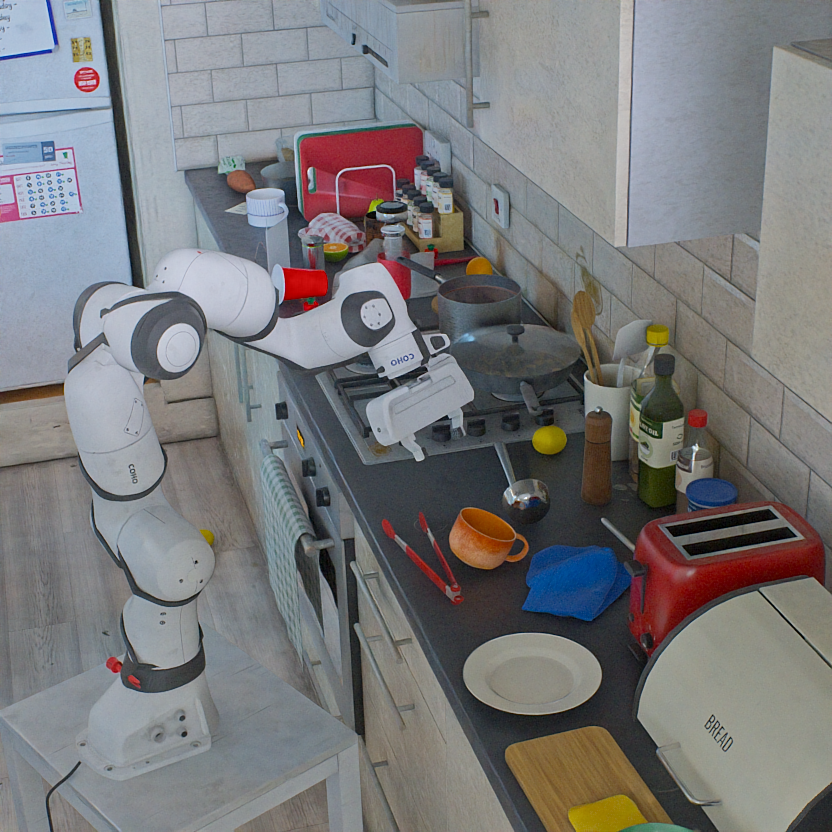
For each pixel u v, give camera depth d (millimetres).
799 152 1542
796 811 1737
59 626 4002
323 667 3299
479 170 3740
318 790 3365
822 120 1489
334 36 4569
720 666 1952
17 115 4534
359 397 2986
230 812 2192
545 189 2306
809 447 2301
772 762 1801
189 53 4474
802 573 2135
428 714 2442
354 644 2976
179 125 4556
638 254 2841
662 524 2197
